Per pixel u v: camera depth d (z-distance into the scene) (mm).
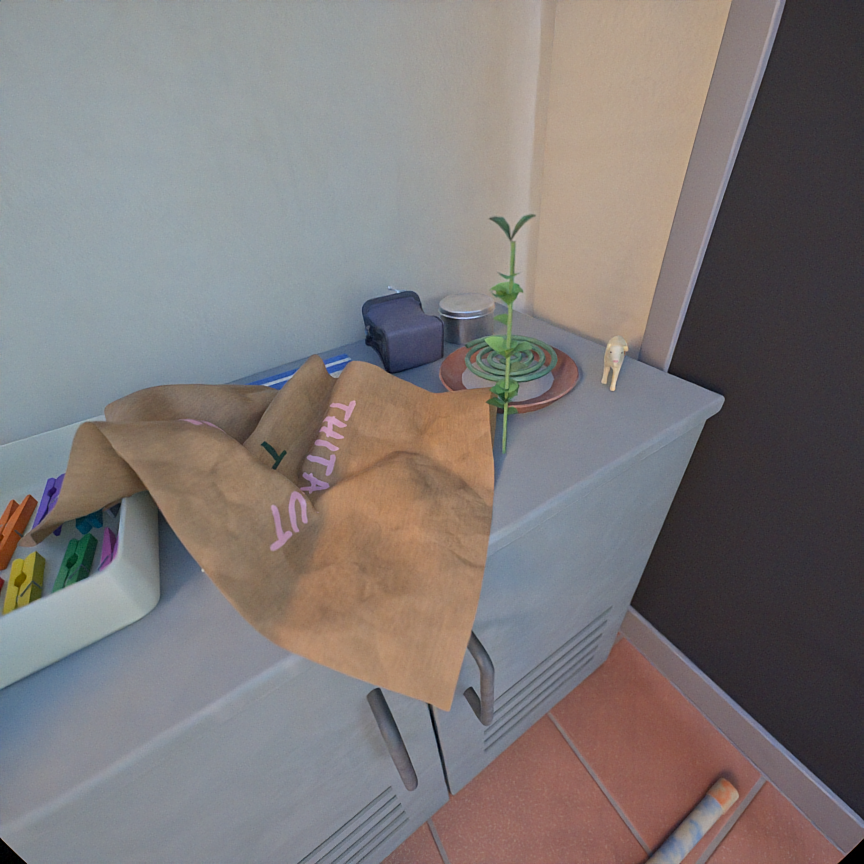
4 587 270
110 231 372
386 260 527
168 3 326
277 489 268
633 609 743
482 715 363
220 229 415
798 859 541
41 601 206
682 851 546
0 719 208
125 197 367
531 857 566
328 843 397
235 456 260
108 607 227
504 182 563
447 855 574
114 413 330
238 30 354
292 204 439
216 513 232
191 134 370
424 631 230
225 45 354
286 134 406
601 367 444
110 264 383
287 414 345
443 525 269
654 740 658
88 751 193
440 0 422
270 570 242
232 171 398
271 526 256
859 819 503
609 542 419
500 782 631
